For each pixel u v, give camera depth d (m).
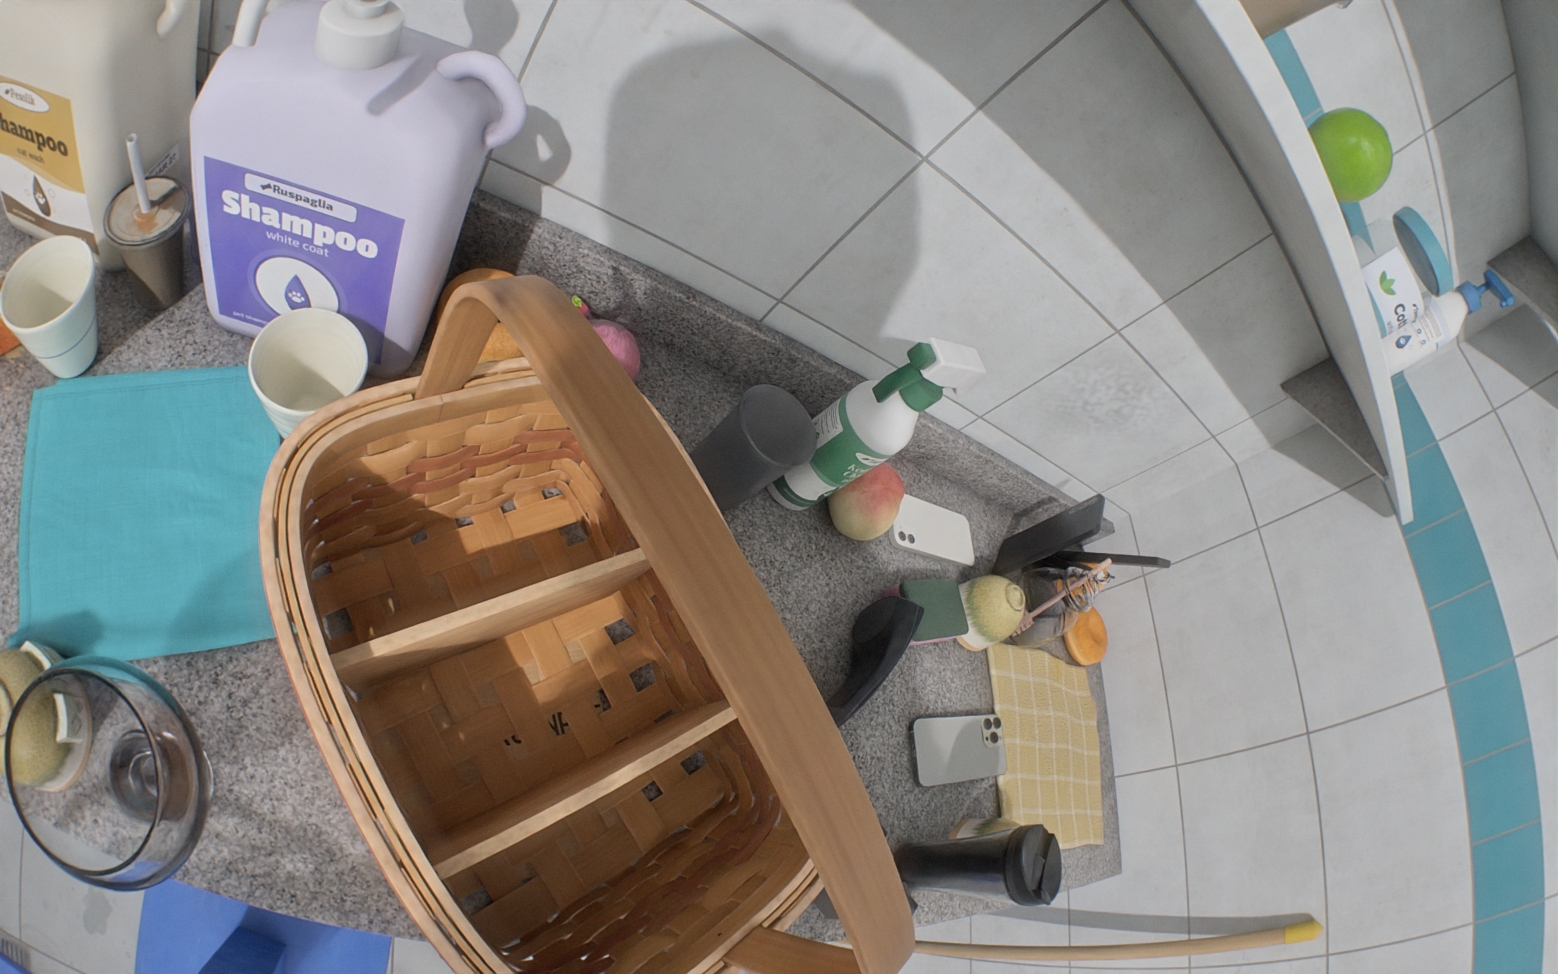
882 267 0.545
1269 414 0.693
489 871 0.323
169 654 0.248
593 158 0.445
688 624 0.171
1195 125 0.382
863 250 0.529
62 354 0.213
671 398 0.587
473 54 0.270
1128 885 0.714
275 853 0.250
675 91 0.398
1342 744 0.548
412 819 0.301
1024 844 0.416
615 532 0.438
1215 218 0.456
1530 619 0.375
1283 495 0.723
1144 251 0.501
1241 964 0.527
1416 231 0.306
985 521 0.835
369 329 0.360
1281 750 0.615
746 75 0.388
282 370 0.327
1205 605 0.782
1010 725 0.687
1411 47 0.255
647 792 0.419
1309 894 0.501
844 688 0.541
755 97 0.404
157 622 0.249
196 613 0.269
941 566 0.734
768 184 0.472
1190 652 0.778
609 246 0.526
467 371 0.288
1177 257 0.501
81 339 0.225
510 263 0.508
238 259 0.283
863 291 0.572
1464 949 0.293
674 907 0.321
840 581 0.624
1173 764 0.738
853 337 0.626
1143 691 0.821
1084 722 0.790
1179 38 0.252
